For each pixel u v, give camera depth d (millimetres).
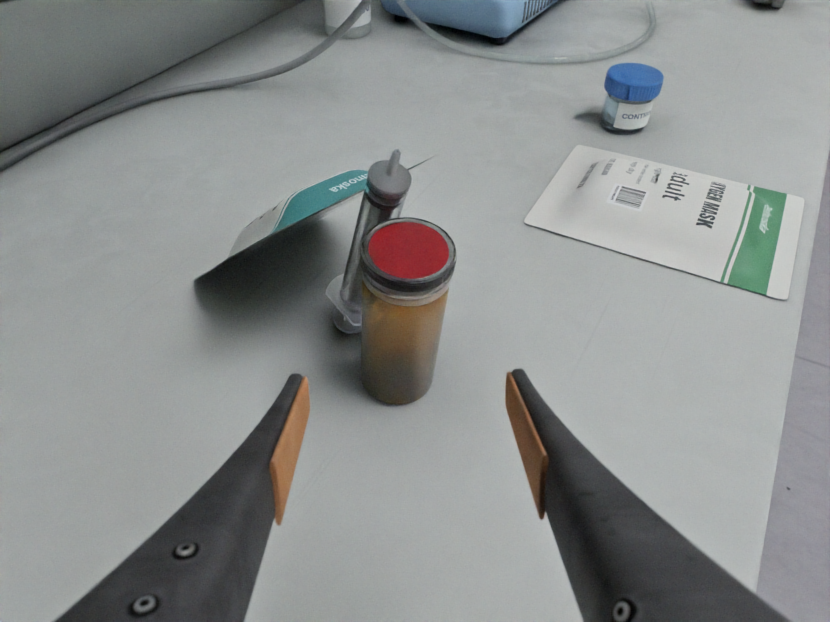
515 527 244
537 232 380
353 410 285
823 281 1693
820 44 582
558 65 555
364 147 455
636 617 75
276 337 318
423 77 540
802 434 1341
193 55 574
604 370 301
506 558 235
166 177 428
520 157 443
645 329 320
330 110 497
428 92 519
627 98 441
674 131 468
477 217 392
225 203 405
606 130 470
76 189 418
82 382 298
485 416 282
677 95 510
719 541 239
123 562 86
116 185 421
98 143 462
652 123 477
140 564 84
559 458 109
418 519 246
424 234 237
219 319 328
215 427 279
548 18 638
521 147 453
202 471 263
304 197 261
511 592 226
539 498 114
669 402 287
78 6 464
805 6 654
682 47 581
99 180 426
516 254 365
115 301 339
